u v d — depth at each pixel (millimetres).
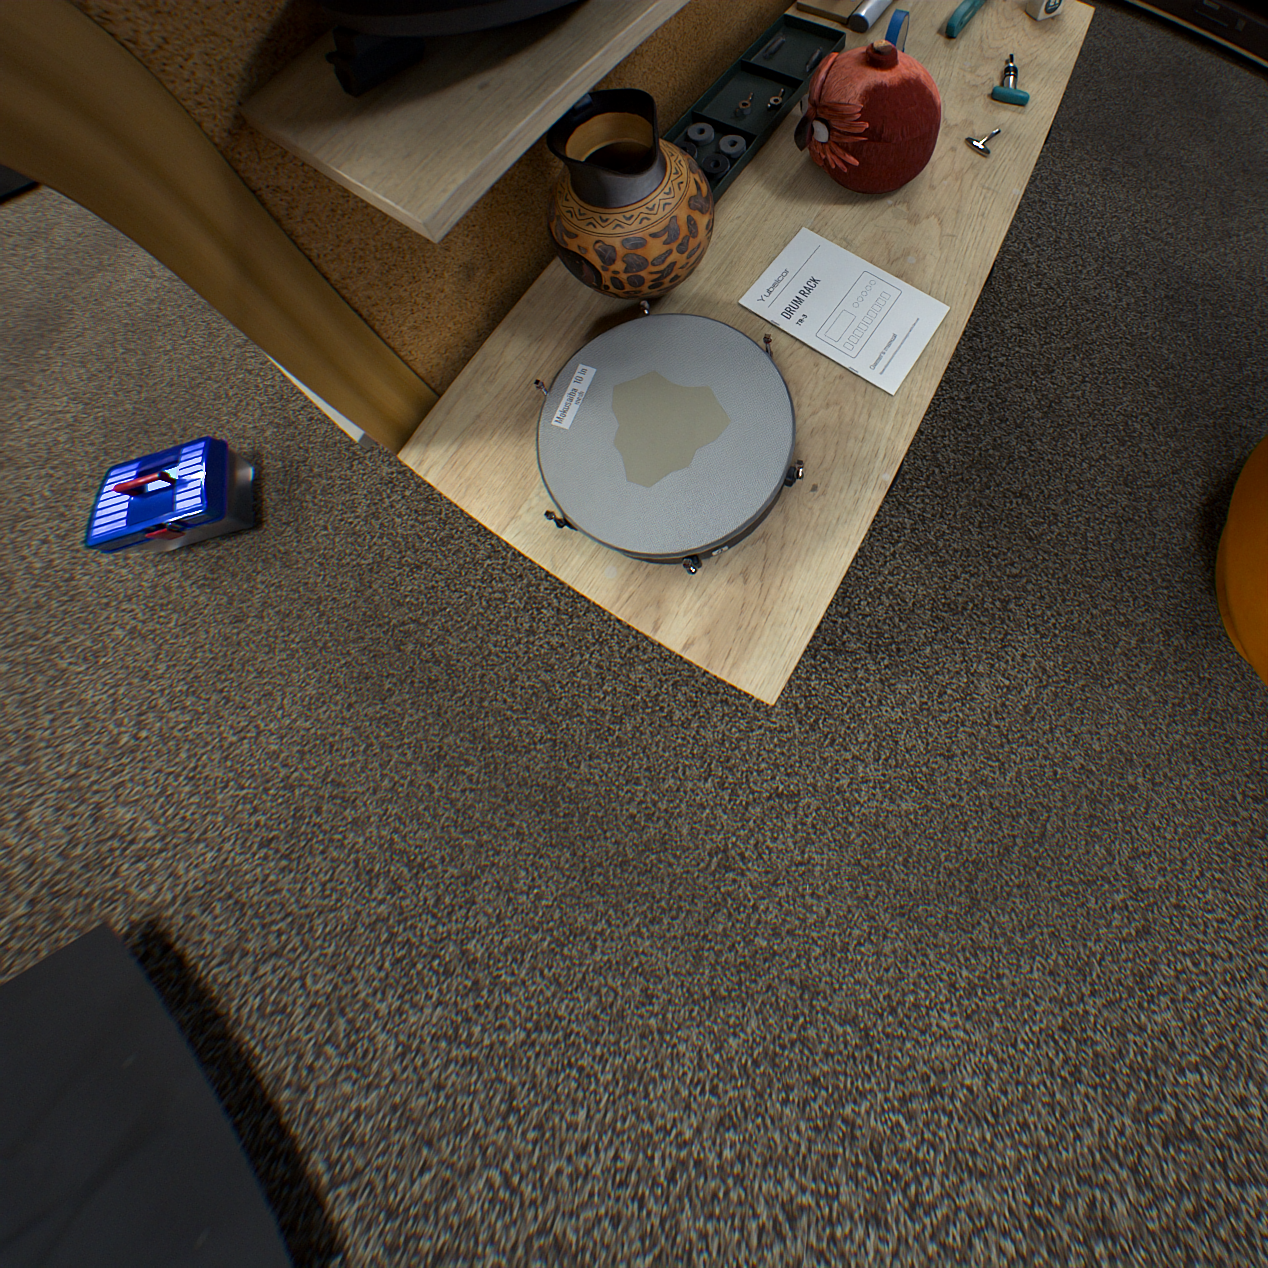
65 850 984
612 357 675
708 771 1139
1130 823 1049
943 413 1585
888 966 918
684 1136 812
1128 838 1032
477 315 761
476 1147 811
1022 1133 822
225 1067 857
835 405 735
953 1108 829
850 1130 816
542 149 749
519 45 402
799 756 1163
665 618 606
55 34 270
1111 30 2495
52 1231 715
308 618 1228
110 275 1732
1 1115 753
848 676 1257
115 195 317
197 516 1165
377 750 1089
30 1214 717
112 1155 757
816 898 992
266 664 1156
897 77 779
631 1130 814
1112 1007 887
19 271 1732
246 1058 859
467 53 399
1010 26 1133
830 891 1000
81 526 1289
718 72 1054
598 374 664
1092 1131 827
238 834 987
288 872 959
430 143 353
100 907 946
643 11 421
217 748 1058
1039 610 1329
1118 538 1414
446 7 322
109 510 1134
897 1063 849
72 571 1232
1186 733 1148
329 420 1509
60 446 1402
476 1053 850
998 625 1314
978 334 1705
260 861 967
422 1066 846
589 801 1085
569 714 1186
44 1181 732
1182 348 1692
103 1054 805
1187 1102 846
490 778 1089
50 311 1646
